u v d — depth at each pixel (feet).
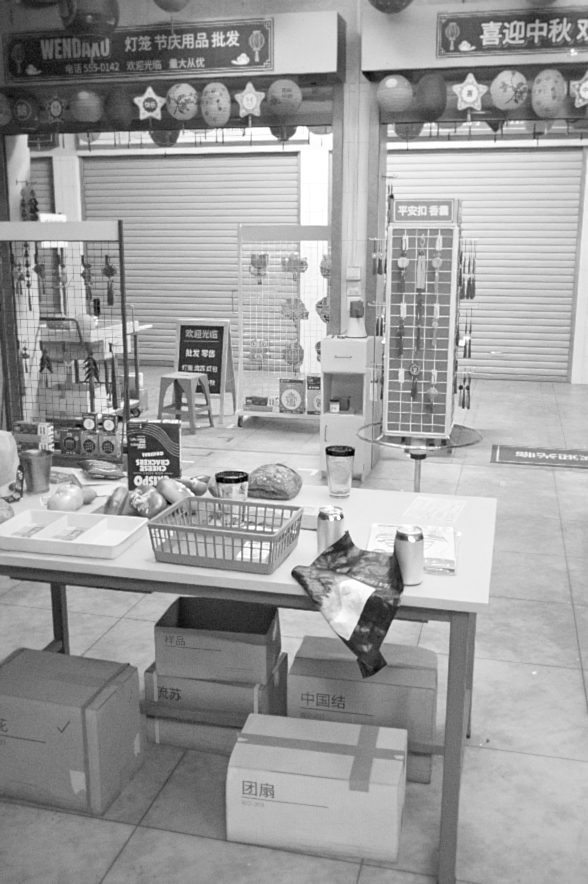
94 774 7.659
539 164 29.961
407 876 7.023
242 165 32.437
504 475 18.965
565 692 9.890
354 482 18.394
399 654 8.656
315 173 31.569
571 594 12.623
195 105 17.588
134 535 7.287
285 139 20.628
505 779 8.292
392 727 8.164
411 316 13.152
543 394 28.843
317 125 17.972
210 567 6.772
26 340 19.296
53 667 8.238
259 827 7.343
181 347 24.454
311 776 7.138
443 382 13.235
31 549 7.089
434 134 30.018
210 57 17.388
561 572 13.456
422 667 8.390
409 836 7.497
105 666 8.262
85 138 21.964
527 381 31.460
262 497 8.564
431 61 16.417
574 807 7.880
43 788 7.857
